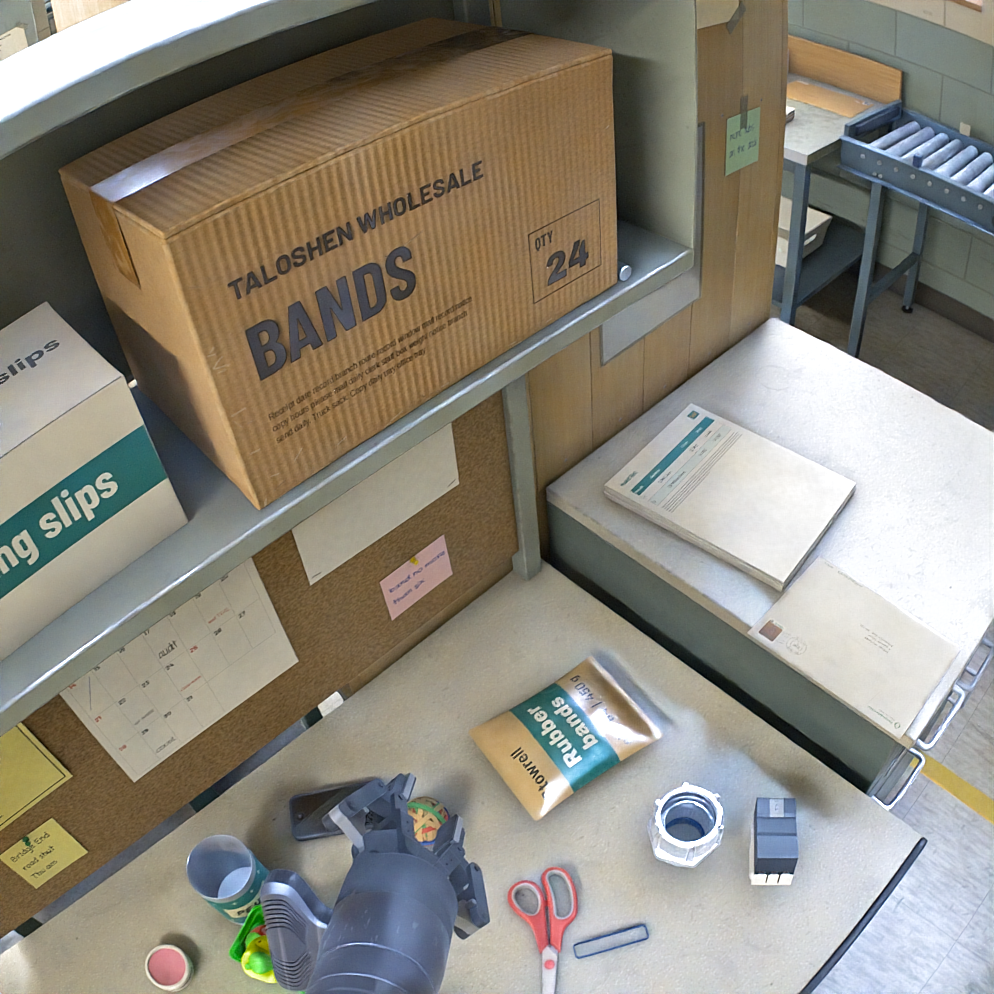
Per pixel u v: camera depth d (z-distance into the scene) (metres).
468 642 1.176
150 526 0.517
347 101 0.506
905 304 3.054
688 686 1.094
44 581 0.472
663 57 0.616
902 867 0.876
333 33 0.630
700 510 1.132
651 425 1.285
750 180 1.213
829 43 2.711
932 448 1.200
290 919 0.461
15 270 0.546
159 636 0.813
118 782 0.863
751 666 1.060
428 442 0.960
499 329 0.613
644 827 0.965
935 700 0.911
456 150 0.503
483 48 0.566
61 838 0.831
